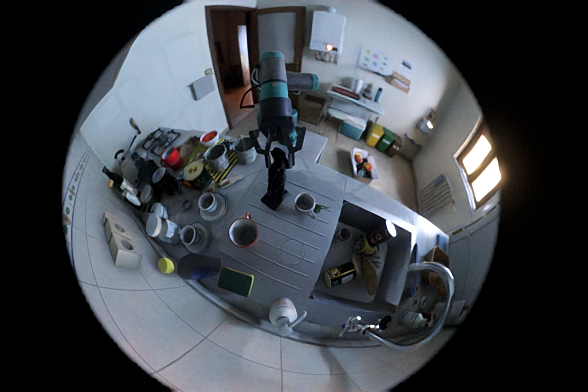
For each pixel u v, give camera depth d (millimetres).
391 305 305
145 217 417
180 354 53
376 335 154
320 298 365
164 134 709
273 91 231
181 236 343
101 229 108
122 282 84
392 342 95
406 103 1101
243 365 92
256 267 369
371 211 450
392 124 1568
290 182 495
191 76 845
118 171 583
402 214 445
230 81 3000
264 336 217
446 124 690
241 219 342
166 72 546
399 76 815
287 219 436
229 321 226
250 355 127
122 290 70
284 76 224
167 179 406
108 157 418
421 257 351
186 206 448
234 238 343
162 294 163
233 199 466
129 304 62
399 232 453
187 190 480
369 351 155
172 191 453
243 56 2169
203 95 1117
